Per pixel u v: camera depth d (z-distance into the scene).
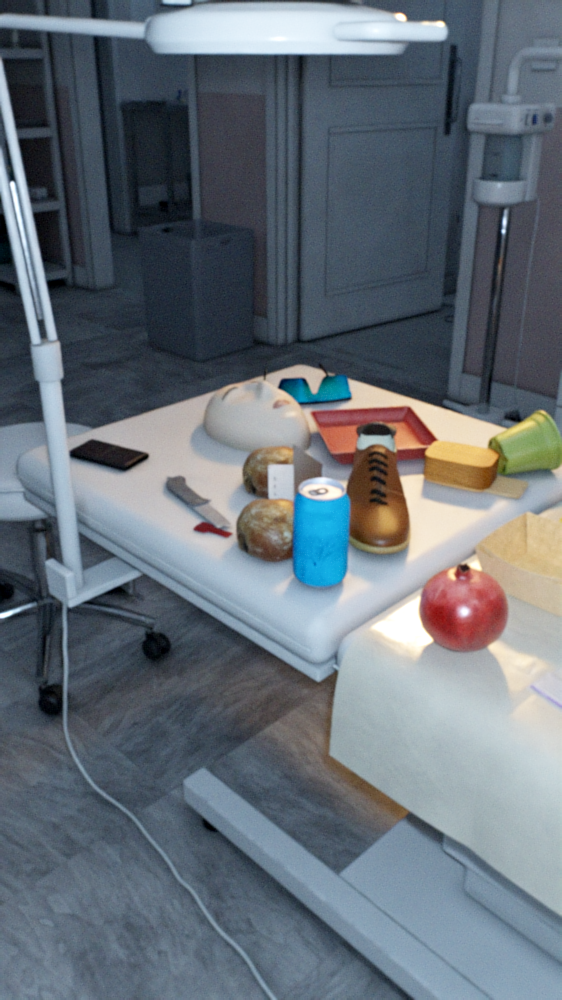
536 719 0.838
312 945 1.306
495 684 0.884
